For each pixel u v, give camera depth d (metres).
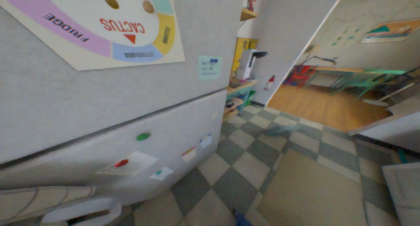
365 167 0.932
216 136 0.715
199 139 0.528
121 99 0.168
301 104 2.034
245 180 0.867
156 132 0.275
